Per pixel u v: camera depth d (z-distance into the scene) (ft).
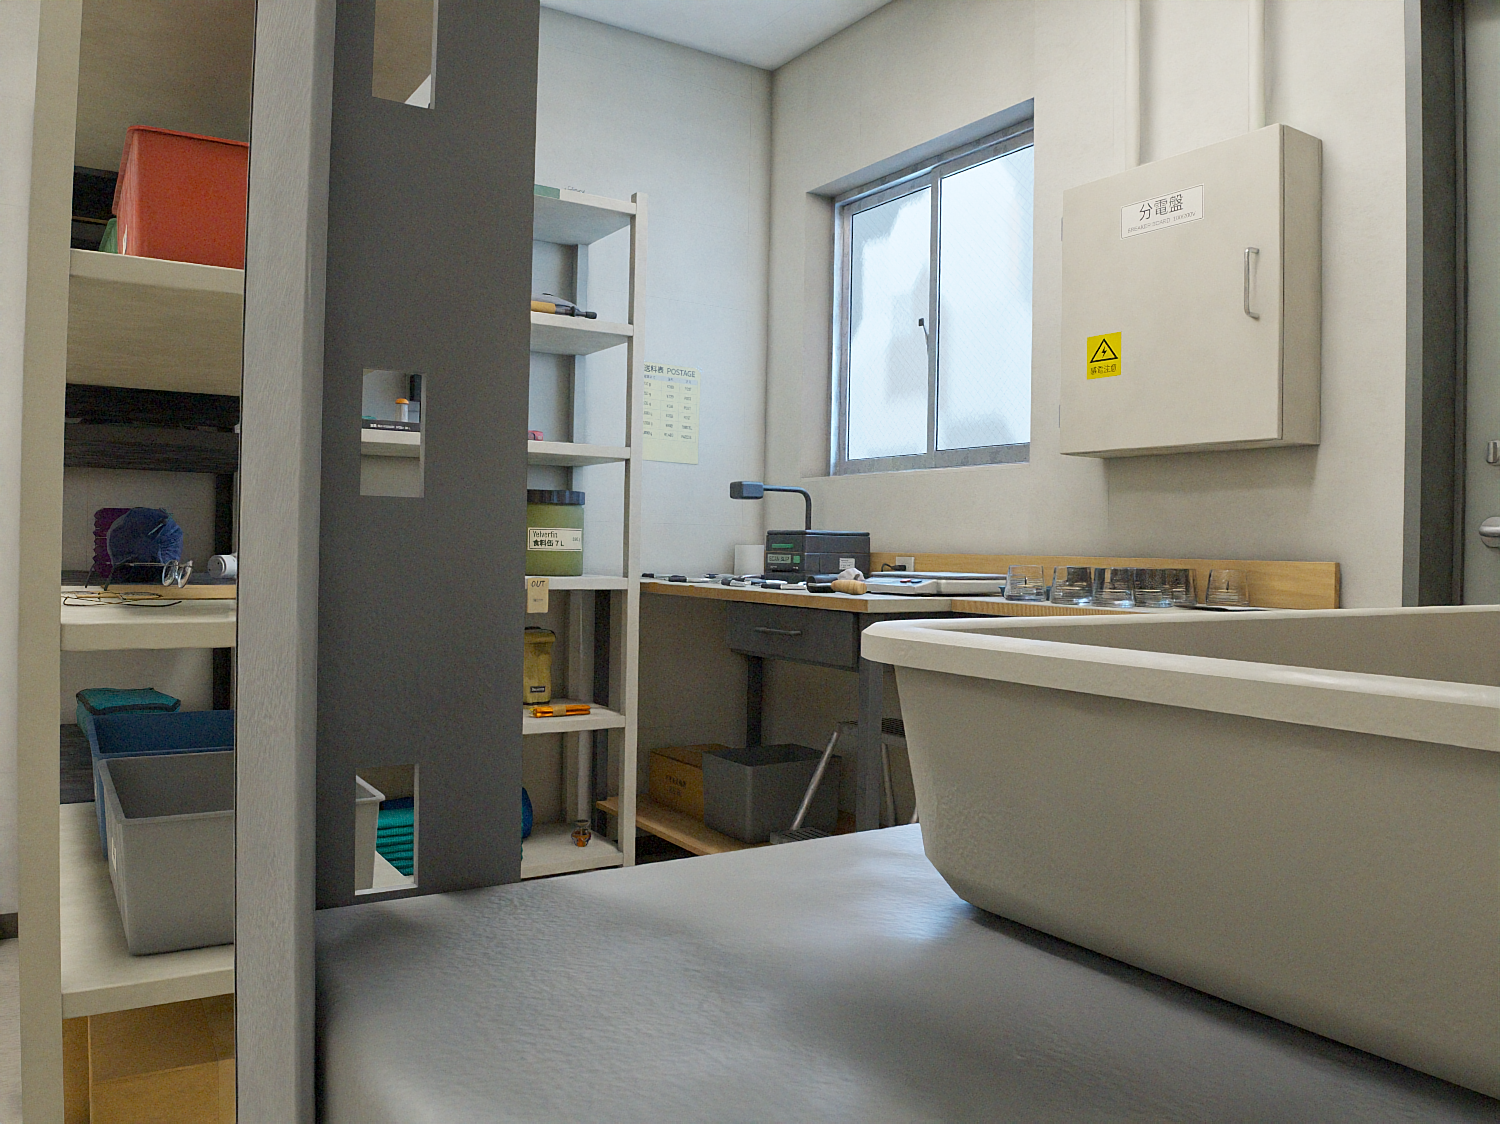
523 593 0.502
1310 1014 0.326
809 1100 0.298
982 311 9.960
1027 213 9.522
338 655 0.459
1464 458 6.596
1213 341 7.052
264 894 0.387
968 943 0.423
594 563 11.076
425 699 0.479
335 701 0.458
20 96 8.383
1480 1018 0.281
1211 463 7.588
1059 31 8.740
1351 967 0.310
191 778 4.988
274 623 0.375
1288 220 6.728
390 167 0.467
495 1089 0.300
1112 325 7.718
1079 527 8.538
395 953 0.399
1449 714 0.269
